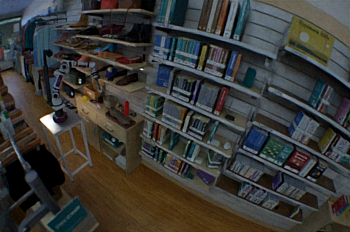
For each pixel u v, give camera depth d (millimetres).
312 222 994
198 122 1207
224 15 798
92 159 1994
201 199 1829
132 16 1344
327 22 579
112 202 1544
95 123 1786
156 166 2029
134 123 1608
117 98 1801
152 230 1372
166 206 1664
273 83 994
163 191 1841
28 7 3037
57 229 440
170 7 931
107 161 2040
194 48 997
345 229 647
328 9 538
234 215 1664
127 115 1718
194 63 1040
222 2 766
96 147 2038
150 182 1919
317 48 655
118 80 1406
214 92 1051
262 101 1086
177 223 1496
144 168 2099
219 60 948
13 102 852
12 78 3482
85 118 1890
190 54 1027
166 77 1331
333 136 705
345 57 593
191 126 1253
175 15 973
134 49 1488
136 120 1681
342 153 678
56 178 841
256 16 867
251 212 1537
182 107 1266
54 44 1809
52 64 2120
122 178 1868
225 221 1582
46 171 743
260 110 1119
